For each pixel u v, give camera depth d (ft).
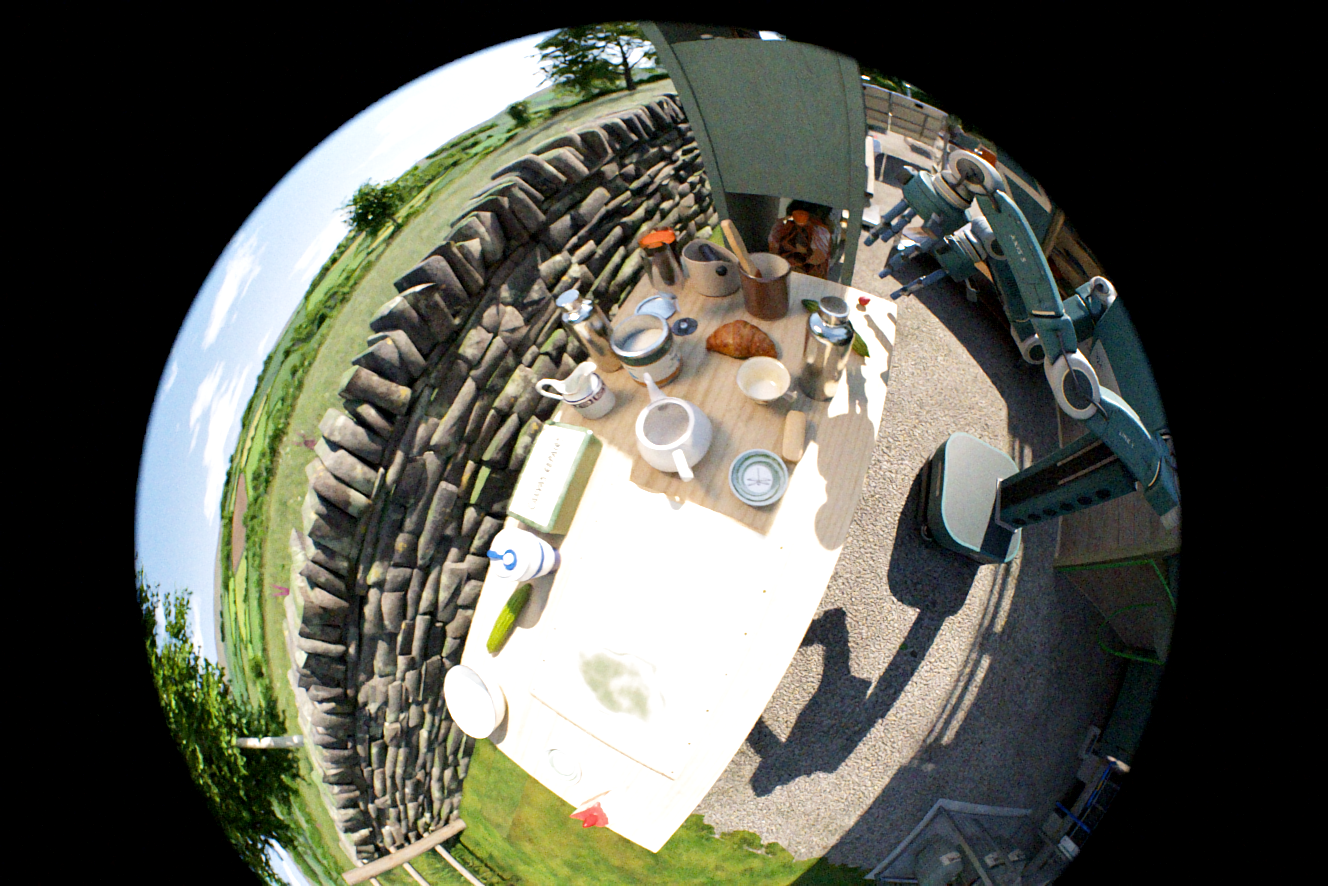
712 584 1.634
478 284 2.383
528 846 4.514
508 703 2.003
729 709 1.586
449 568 3.736
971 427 3.207
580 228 3.034
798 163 1.339
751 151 1.391
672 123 2.204
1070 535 2.062
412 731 3.804
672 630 1.665
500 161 21.144
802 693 3.663
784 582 1.591
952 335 3.313
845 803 3.160
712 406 1.817
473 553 4.103
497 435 3.738
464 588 4.104
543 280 3.084
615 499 1.850
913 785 2.849
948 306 3.313
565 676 1.816
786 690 3.732
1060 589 2.309
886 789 2.995
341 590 2.389
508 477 4.180
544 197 2.336
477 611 2.166
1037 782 1.592
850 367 1.586
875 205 3.571
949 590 3.187
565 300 1.435
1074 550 1.920
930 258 3.387
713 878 3.452
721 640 1.585
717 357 1.846
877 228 0.839
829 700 3.538
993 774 2.256
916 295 3.550
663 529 1.745
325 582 2.184
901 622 3.378
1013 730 2.306
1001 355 2.915
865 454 1.524
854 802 3.117
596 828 4.175
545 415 4.259
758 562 1.579
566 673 1.816
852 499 1.527
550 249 2.959
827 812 3.214
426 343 2.353
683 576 1.683
